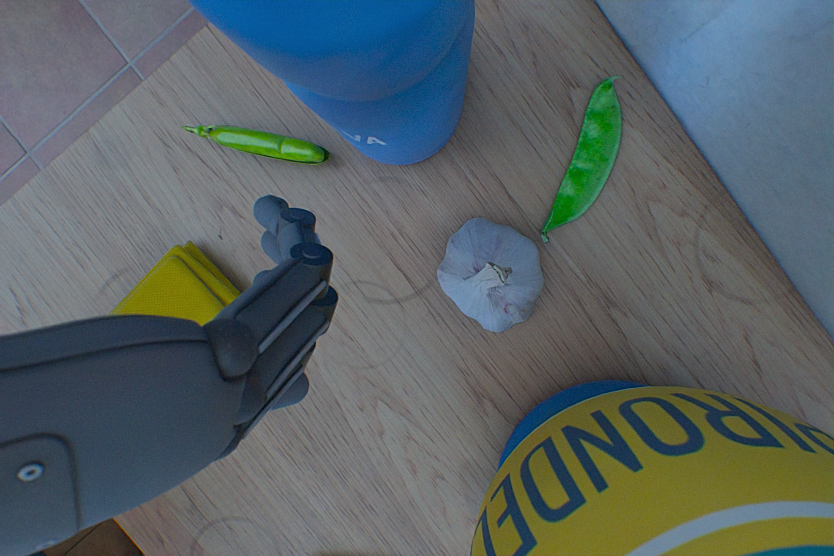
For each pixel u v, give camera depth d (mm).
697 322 257
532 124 249
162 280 244
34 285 270
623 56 243
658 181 249
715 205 250
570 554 136
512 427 268
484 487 273
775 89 180
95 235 265
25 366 69
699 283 255
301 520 280
